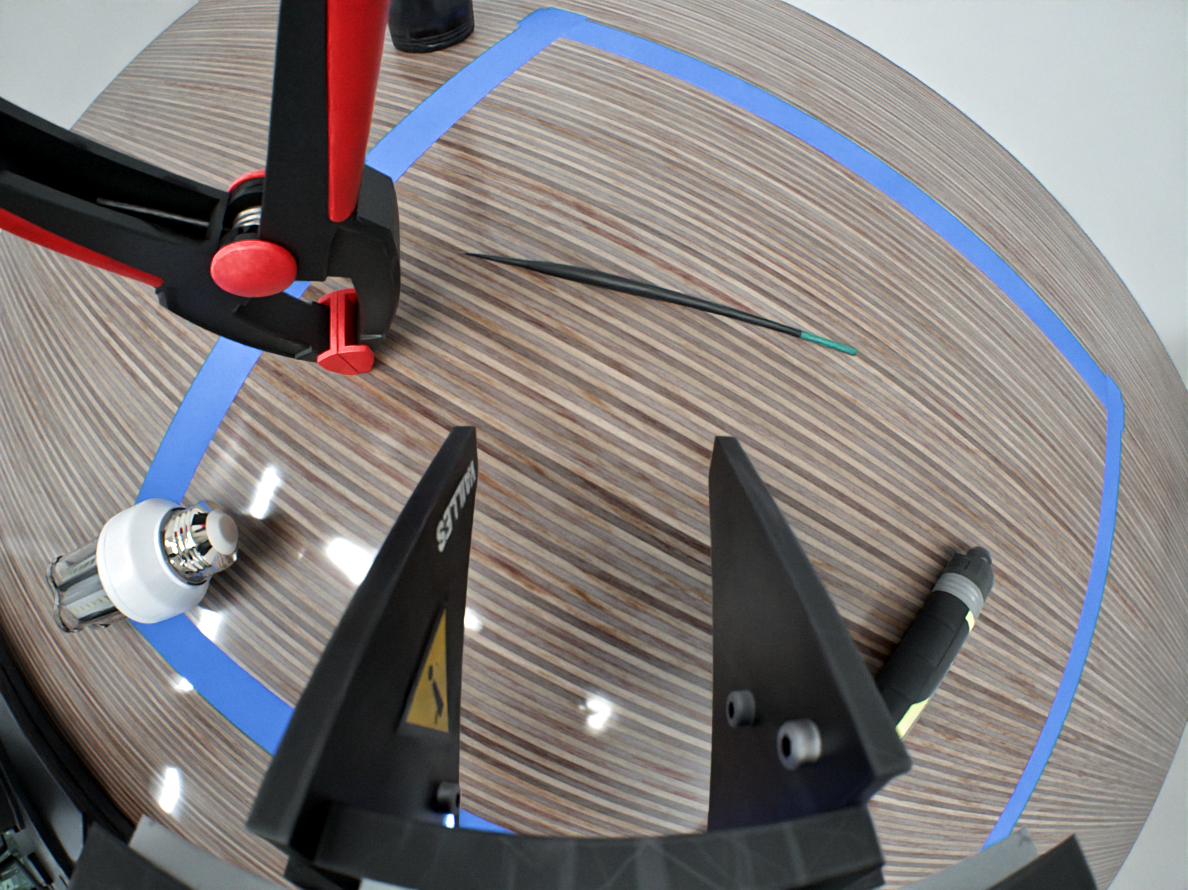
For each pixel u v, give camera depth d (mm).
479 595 164
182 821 122
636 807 151
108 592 106
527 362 183
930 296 210
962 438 195
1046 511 193
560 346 185
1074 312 230
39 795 72
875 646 171
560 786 151
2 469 140
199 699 141
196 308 104
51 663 125
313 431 170
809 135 225
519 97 212
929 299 209
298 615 155
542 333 185
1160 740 167
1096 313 236
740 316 185
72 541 144
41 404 153
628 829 149
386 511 167
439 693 66
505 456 175
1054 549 189
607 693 161
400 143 200
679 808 152
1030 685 172
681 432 182
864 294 204
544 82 216
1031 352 213
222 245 86
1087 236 258
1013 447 198
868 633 172
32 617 127
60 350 161
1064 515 194
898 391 196
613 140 209
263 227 85
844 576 176
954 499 188
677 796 153
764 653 61
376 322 147
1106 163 188
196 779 130
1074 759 163
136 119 199
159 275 82
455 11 195
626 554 171
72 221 50
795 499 181
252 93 205
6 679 101
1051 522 192
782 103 229
